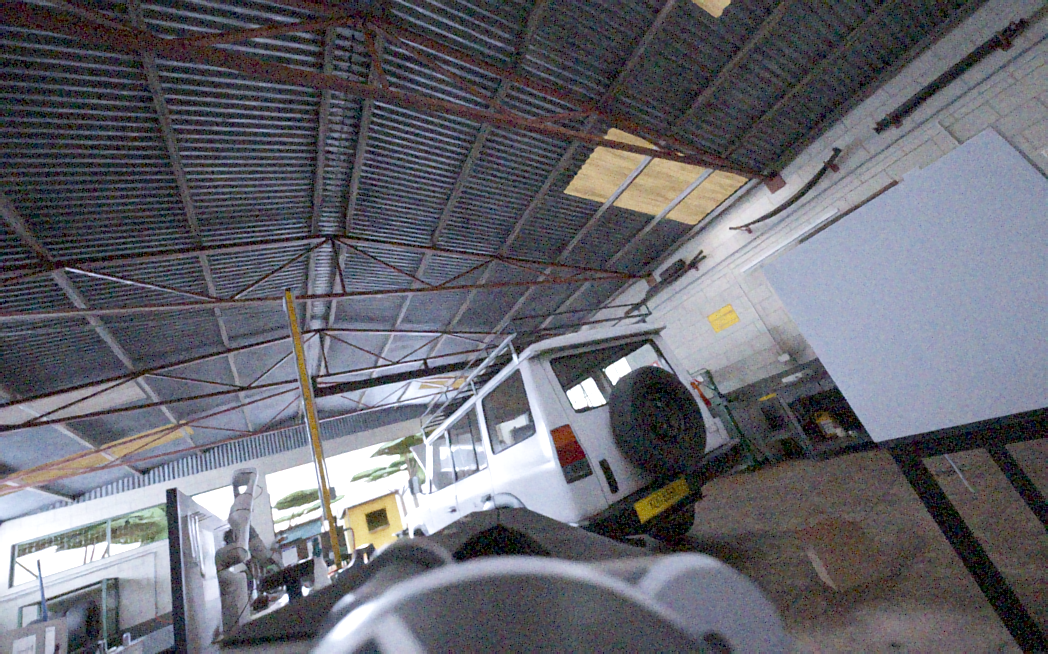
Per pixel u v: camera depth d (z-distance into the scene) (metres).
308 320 5.655
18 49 2.034
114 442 6.216
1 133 2.292
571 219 5.090
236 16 2.341
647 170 4.564
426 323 6.810
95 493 7.413
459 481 3.818
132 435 6.295
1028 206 0.914
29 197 2.652
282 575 1.765
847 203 4.476
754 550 2.777
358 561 1.618
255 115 2.898
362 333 6.619
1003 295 0.959
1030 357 0.937
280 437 9.201
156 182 2.964
